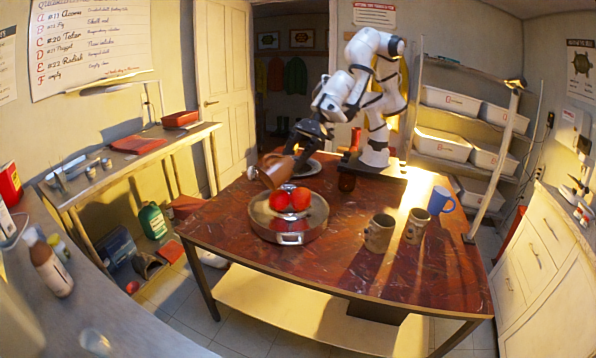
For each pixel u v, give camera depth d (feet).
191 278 4.604
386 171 3.622
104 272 2.580
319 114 2.284
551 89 2.432
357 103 2.566
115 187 4.233
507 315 2.284
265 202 2.749
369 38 2.283
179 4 4.328
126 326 0.831
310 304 3.322
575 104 1.533
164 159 5.543
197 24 4.705
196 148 6.678
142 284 3.518
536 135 3.521
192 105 6.074
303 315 3.147
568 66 1.389
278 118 13.571
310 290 3.568
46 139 2.471
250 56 7.449
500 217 5.020
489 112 4.168
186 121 4.303
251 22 7.028
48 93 2.243
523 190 4.216
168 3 4.008
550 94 2.532
